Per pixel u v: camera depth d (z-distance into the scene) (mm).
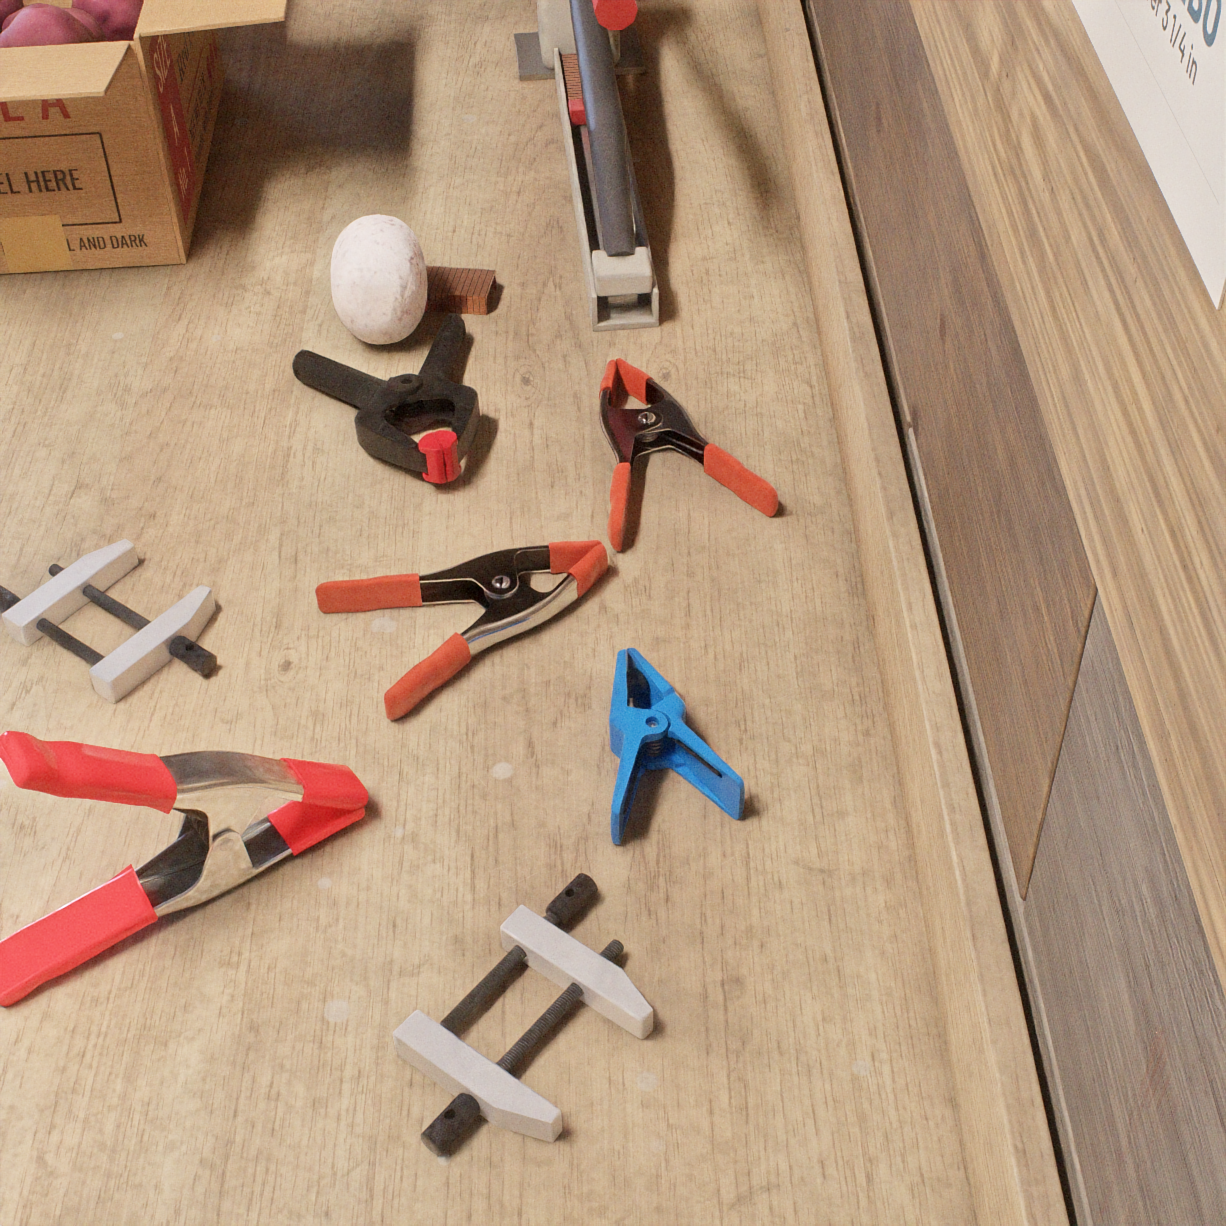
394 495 1163
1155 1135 603
